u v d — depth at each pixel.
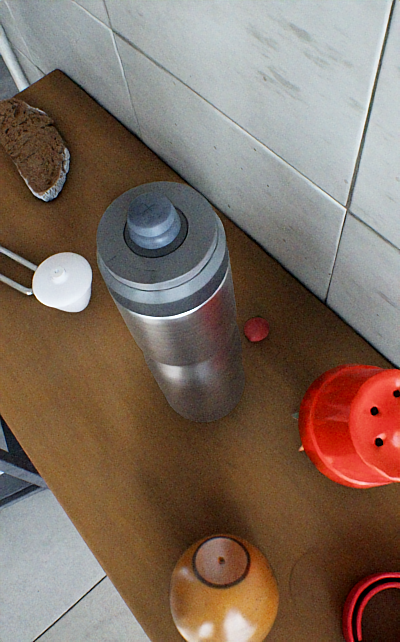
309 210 0.425
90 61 0.605
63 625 1.122
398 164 0.308
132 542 0.433
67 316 0.535
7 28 0.801
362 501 0.427
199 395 0.385
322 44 0.295
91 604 1.134
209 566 0.355
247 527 0.428
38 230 0.589
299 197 0.425
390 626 0.387
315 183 0.394
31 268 0.556
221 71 0.397
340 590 0.401
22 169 0.614
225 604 0.337
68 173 0.621
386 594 0.396
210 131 0.476
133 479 0.456
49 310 0.541
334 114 0.325
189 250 0.253
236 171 0.486
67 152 0.622
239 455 0.455
